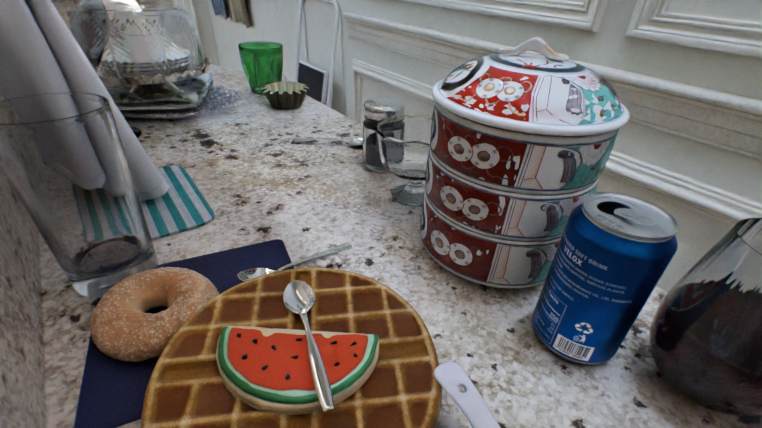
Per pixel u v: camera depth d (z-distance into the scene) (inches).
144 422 8.02
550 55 11.69
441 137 12.42
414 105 68.29
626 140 42.38
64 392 10.05
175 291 11.84
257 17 110.12
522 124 10.33
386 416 8.45
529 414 10.15
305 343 9.52
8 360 8.61
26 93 14.06
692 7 34.64
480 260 13.12
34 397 9.23
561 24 43.02
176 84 30.19
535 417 10.09
